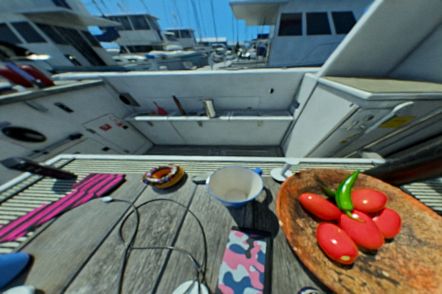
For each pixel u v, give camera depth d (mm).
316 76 752
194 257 173
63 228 206
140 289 150
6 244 192
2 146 584
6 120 592
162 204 236
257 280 144
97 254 177
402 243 169
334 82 597
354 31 556
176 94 1094
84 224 210
